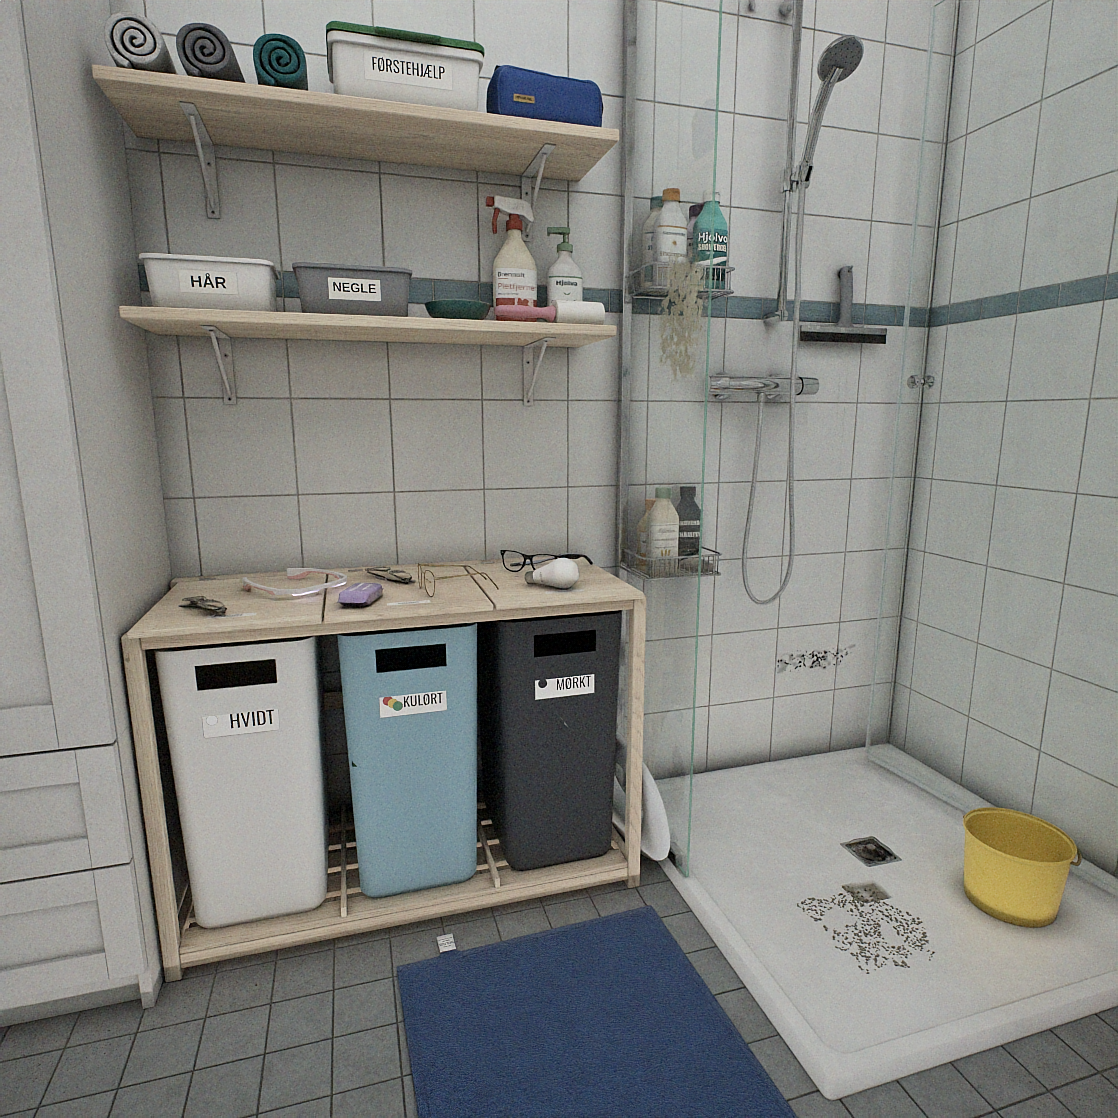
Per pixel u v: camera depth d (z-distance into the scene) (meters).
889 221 1.776
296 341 1.431
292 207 1.385
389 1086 1.026
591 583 1.392
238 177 1.349
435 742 1.303
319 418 1.471
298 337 1.397
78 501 0.980
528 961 1.257
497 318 1.449
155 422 1.385
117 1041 1.099
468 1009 1.154
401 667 1.583
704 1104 0.993
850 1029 1.110
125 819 1.085
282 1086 1.025
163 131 1.262
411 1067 1.050
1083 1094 1.011
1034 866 1.298
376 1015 1.149
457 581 1.409
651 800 1.424
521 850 1.406
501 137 1.292
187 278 1.184
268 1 1.310
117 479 1.138
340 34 1.170
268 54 1.126
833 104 1.674
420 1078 1.033
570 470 1.652
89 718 1.036
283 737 1.218
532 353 1.571
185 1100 1.005
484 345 1.542
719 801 1.778
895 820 1.694
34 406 0.944
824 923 1.346
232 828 1.226
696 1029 1.116
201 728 1.175
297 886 1.283
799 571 1.894
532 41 1.455
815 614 1.935
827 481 1.866
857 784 1.860
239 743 1.199
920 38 1.707
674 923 1.360
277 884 1.271
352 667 1.230
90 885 1.080
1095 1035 1.109
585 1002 1.168
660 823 1.424
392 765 1.288
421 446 1.543
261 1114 0.984
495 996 1.181
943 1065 1.058
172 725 1.164
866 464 1.892
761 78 1.611
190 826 1.205
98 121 1.144
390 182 1.427
